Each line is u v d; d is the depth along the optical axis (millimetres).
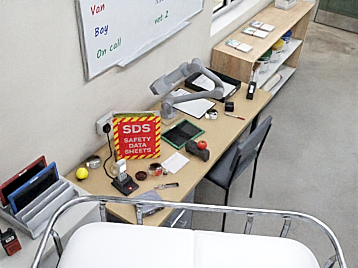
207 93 2367
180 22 2490
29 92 1678
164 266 1295
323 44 5056
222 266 1305
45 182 1714
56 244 1399
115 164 2135
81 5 1713
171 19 2391
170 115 2532
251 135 2343
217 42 3149
